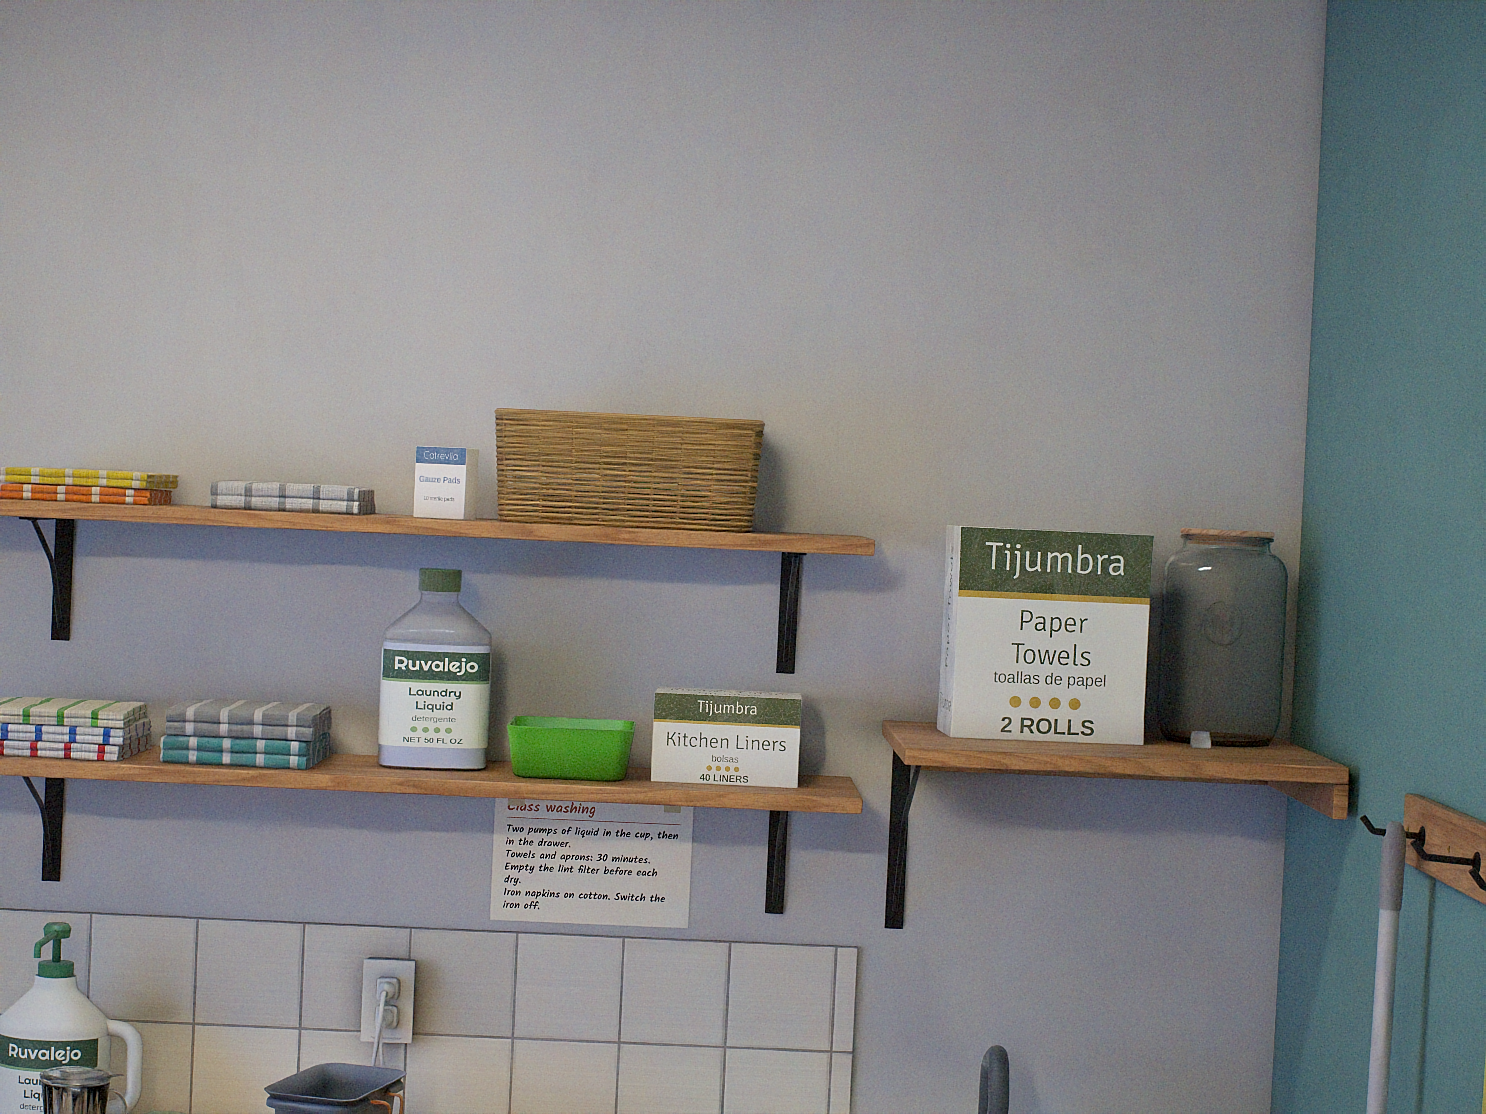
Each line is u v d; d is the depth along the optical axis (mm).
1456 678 3095
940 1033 3928
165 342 3883
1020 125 3897
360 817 3905
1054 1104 3933
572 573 3902
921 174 3897
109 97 3873
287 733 3662
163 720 3896
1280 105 3904
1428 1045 3136
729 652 3908
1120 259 3905
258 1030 3901
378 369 3889
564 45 3883
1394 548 3394
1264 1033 3936
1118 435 3911
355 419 3891
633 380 3896
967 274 3901
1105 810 3924
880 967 3924
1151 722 3922
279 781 3631
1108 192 3902
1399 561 3368
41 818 3896
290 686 3898
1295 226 3908
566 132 3886
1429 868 3103
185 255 3880
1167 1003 3933
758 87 3889
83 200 3876
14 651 3890
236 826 3902
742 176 3892
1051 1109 3933
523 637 3903
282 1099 3534
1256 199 3906
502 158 3885
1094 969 3929
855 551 3638
